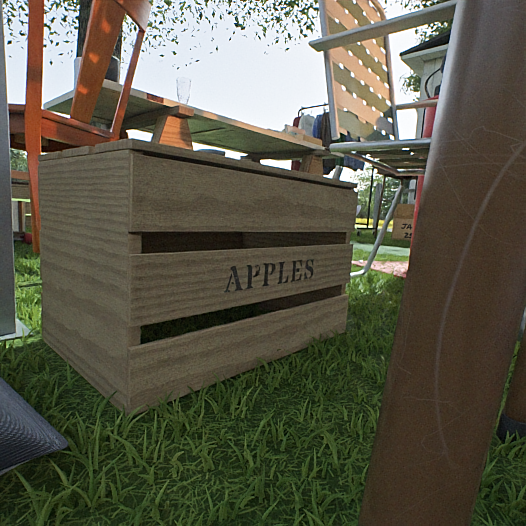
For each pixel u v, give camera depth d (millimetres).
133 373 374
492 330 70
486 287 68
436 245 73
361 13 1155
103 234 395
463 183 68
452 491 76
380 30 789
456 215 70
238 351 486
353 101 1050
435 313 73
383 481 85
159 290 383
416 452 77
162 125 1791
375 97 1195
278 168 498
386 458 84
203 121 2057
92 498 273
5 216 554
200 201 407
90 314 433
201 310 429
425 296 75
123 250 364
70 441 321
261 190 477
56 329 523
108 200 381
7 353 482
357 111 1067
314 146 2695
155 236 692
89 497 271
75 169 439
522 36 62
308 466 314
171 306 397
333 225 618
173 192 379
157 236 695
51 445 271
